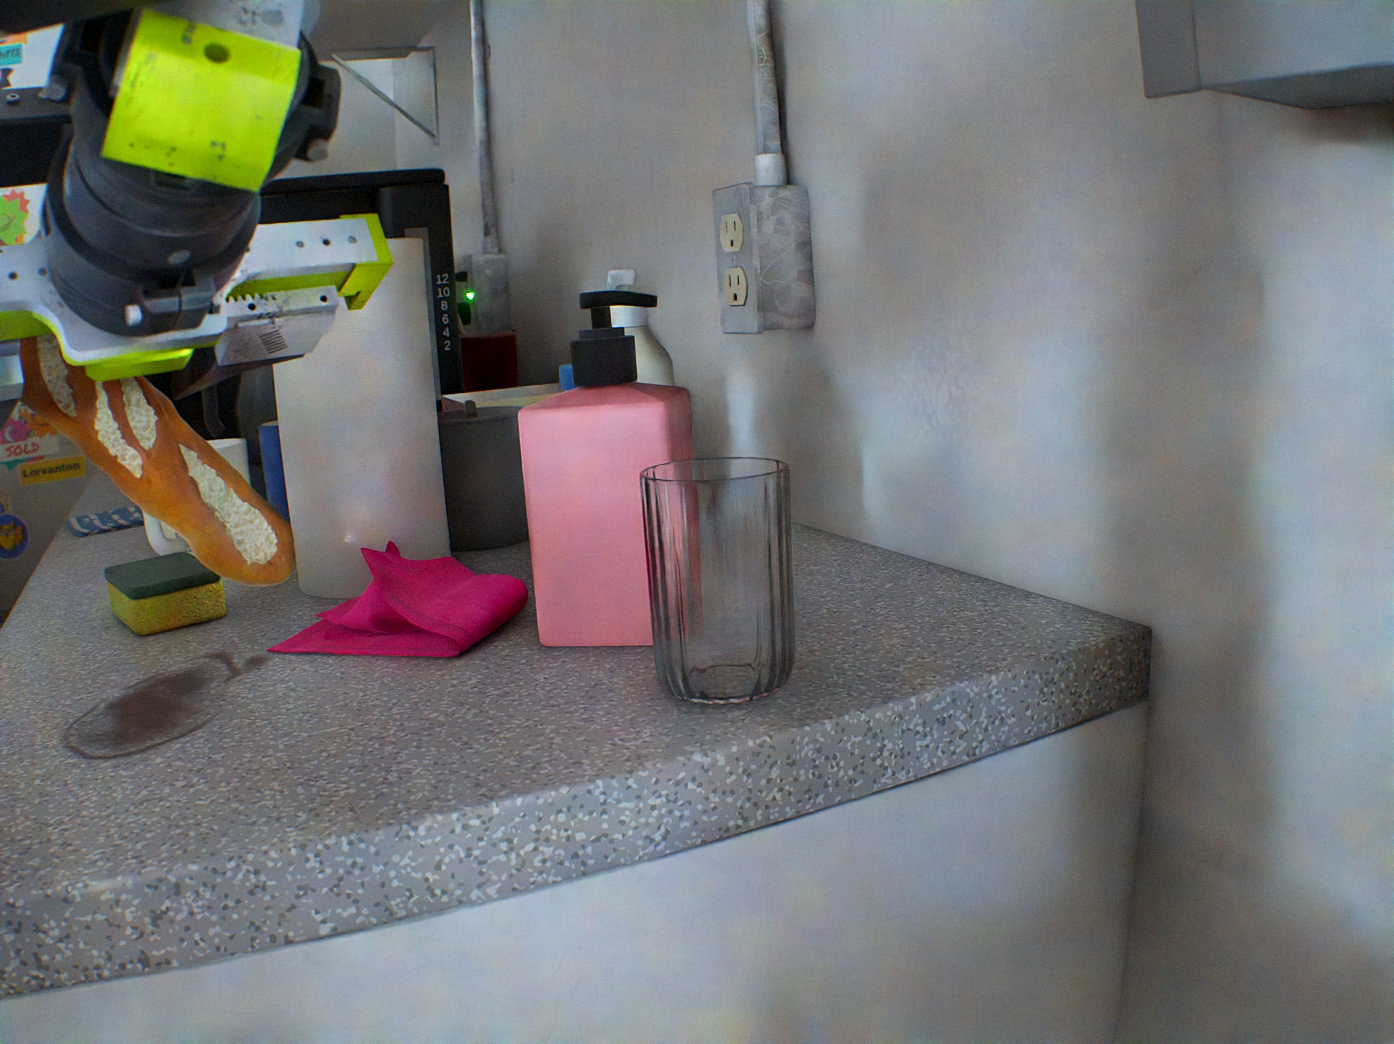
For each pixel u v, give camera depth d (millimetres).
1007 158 597
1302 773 472
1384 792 429
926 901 510
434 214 1123
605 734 470
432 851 398
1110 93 518
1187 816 544
